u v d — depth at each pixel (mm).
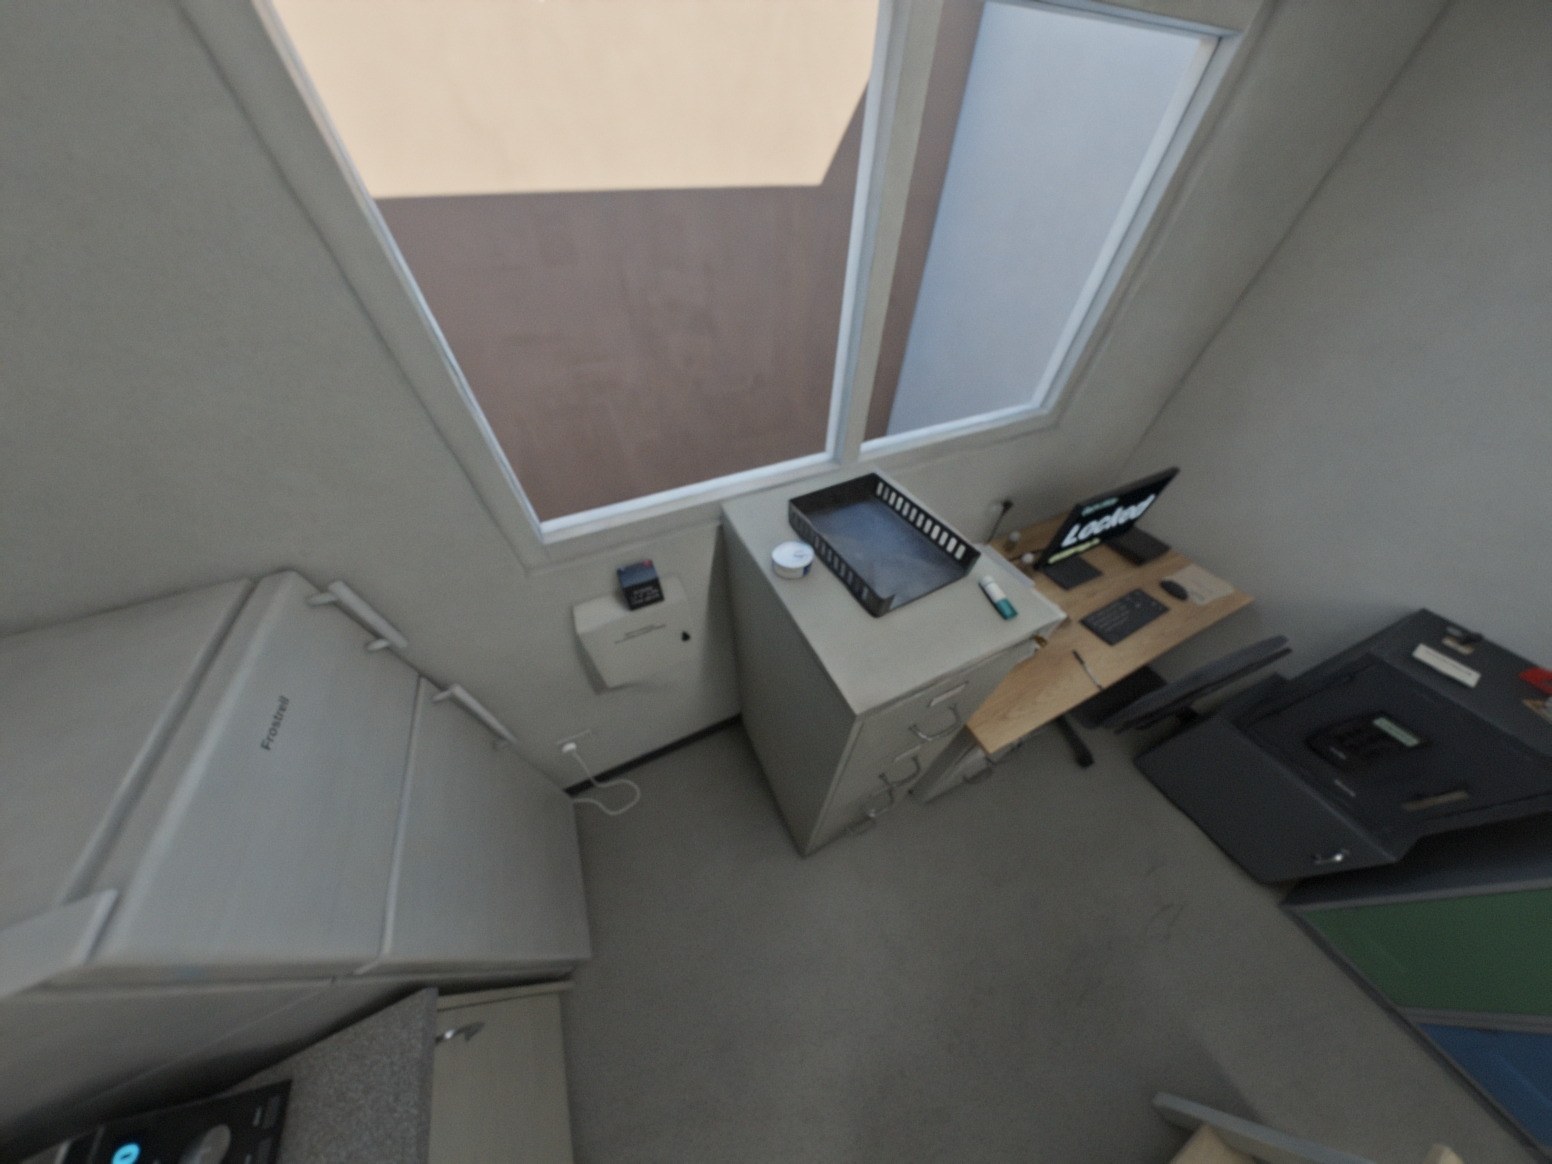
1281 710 1325
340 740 669
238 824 484
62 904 375
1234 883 1529
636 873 1557
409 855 732
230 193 441
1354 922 1282
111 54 364
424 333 609
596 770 1690
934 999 1321
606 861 1583
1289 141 1022
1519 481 1048
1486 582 1135
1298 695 1275
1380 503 1261
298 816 559
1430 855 1238
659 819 1685
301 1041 700
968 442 1338
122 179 407
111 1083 506
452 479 732
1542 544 1045
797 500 945
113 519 573
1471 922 1064
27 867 390
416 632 907
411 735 858
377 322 580
